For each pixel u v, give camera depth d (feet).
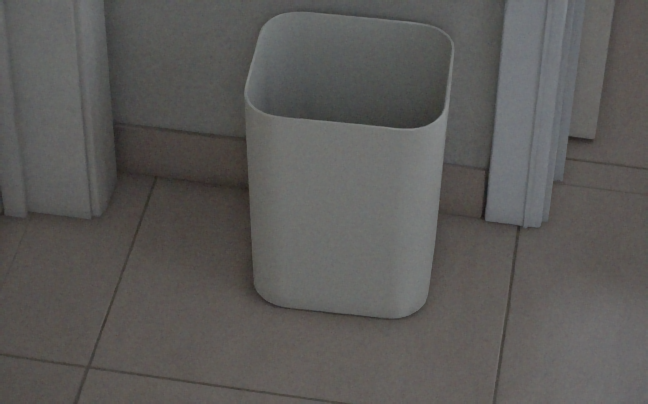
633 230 7.497
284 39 7.010
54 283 7.235
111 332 7.046
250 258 7.352
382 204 6.703
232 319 7.104
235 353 6.974
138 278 7.261
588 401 6.816
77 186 7.393
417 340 7.035
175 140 7.550
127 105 7.507
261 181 6.740
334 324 7.091
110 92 7.369
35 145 7.288
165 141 7.563
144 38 7.264
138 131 7.553
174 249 7.384
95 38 7.028
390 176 6.606
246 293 7.208
